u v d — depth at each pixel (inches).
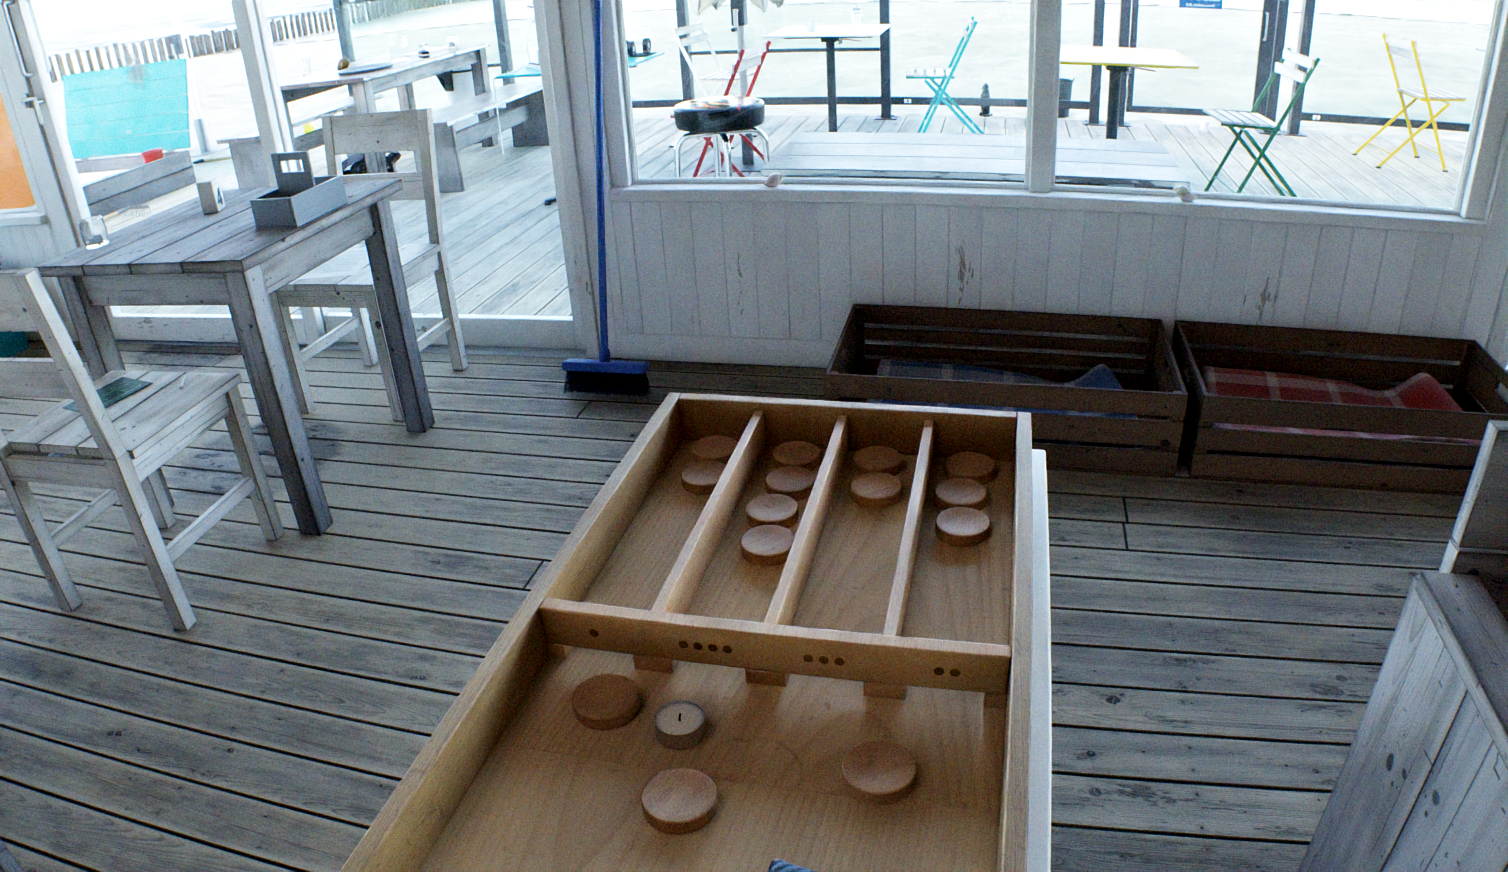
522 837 24.98
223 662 77.68
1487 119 91.66
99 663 77.69
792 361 124.51
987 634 31.51
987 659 27.63
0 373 70.78
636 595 34.44
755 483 40.82
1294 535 85.97
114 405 82.71
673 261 121.85
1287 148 234.84
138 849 59.78
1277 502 91.03
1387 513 87.96
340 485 103.94
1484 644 36.54
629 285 124.82
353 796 64.51
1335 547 83.78
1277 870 54.72
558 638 31.13
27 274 63.44
